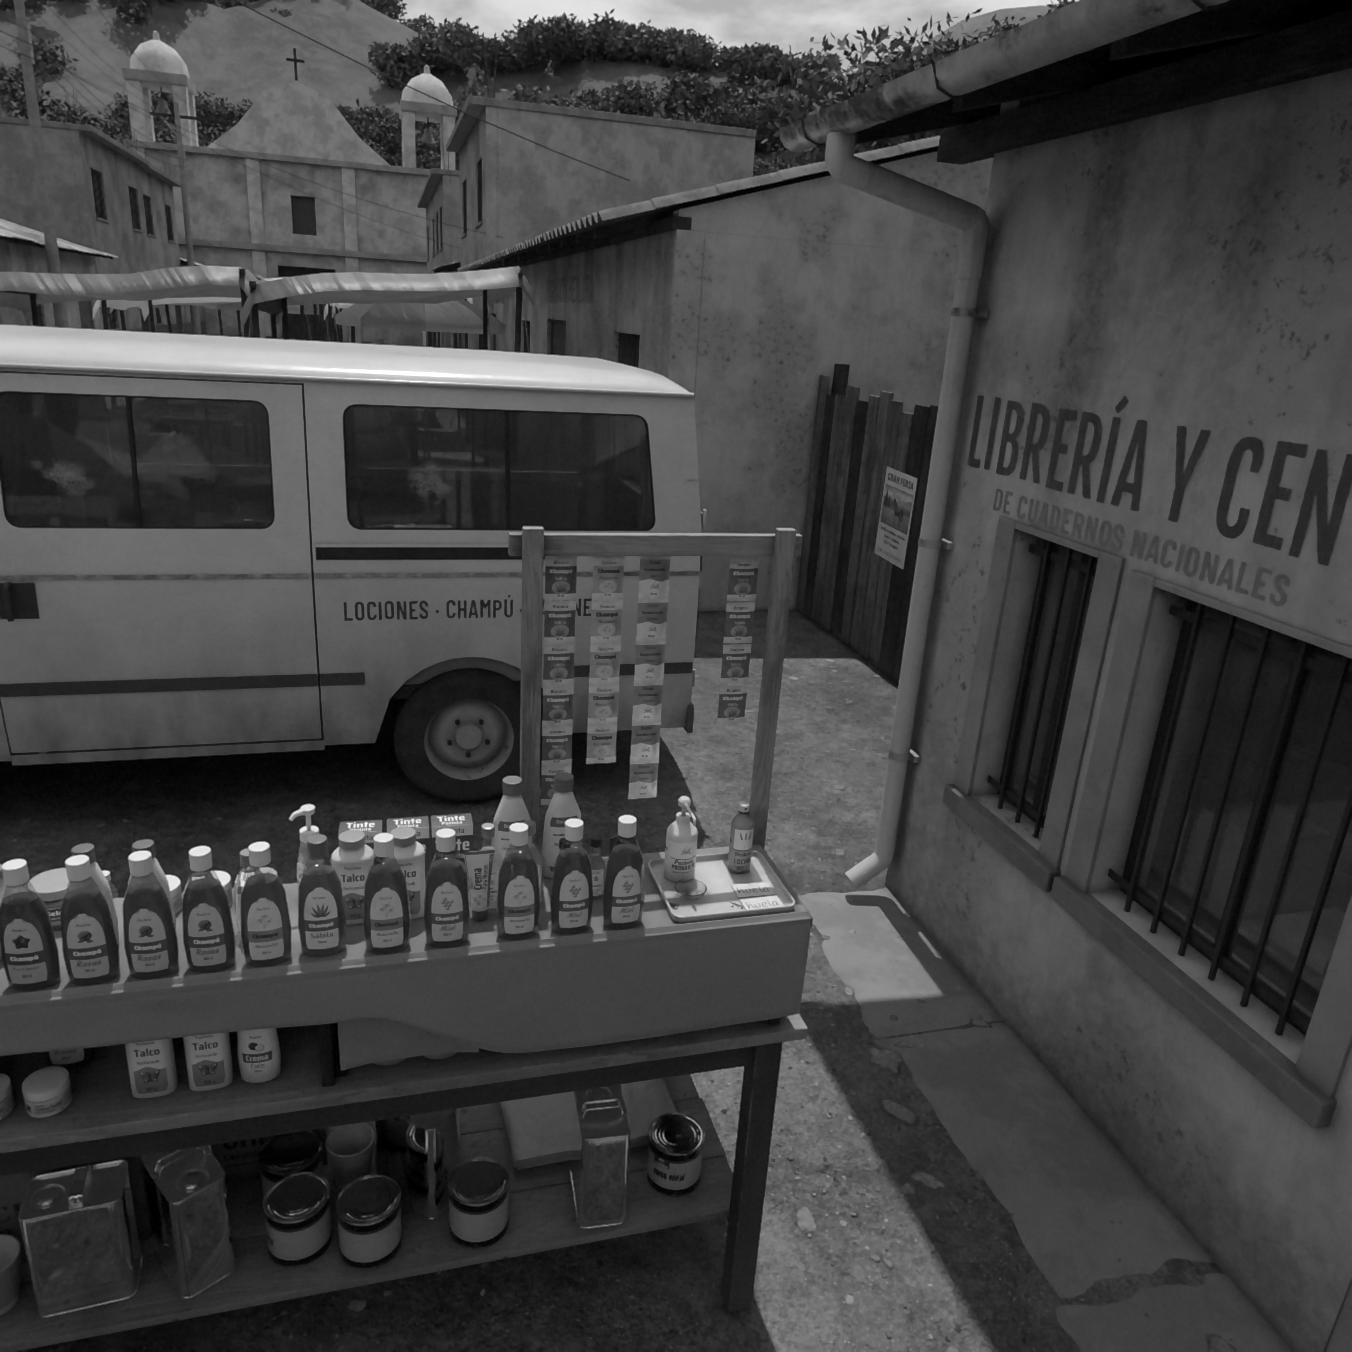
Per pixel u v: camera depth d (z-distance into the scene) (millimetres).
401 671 4129
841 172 2963
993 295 3181
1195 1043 2474
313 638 3987
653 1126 2274
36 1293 1869
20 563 3628
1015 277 3068
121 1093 1709
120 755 3962
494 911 1827
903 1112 2844
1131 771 2735
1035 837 3139
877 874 3890
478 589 4101
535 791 1944
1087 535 2793
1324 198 2060
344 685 4087
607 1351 2142
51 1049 1551
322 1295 2222
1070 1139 2789
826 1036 3143
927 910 3707
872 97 2643
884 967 3496
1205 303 2366
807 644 7036
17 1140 1607
